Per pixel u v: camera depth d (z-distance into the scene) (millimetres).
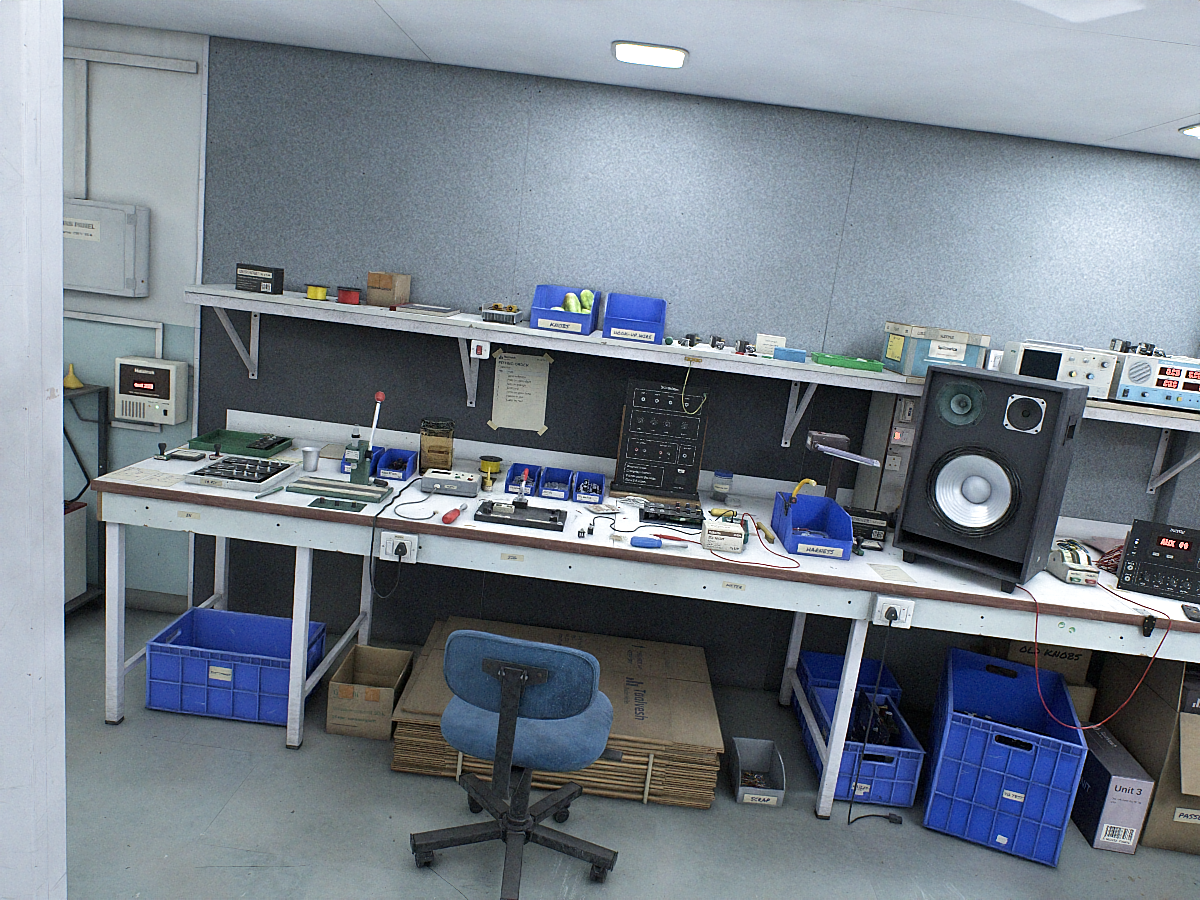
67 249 3263
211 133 3268
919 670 3600
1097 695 3266
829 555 2762
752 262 3294
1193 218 3205
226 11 2805
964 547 2873
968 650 3242
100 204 3225
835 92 2870
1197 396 2966
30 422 1497
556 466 3475
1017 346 2991
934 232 3248
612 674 3140
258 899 2157
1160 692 2870
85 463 3547
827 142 3198
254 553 3599
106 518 2651
